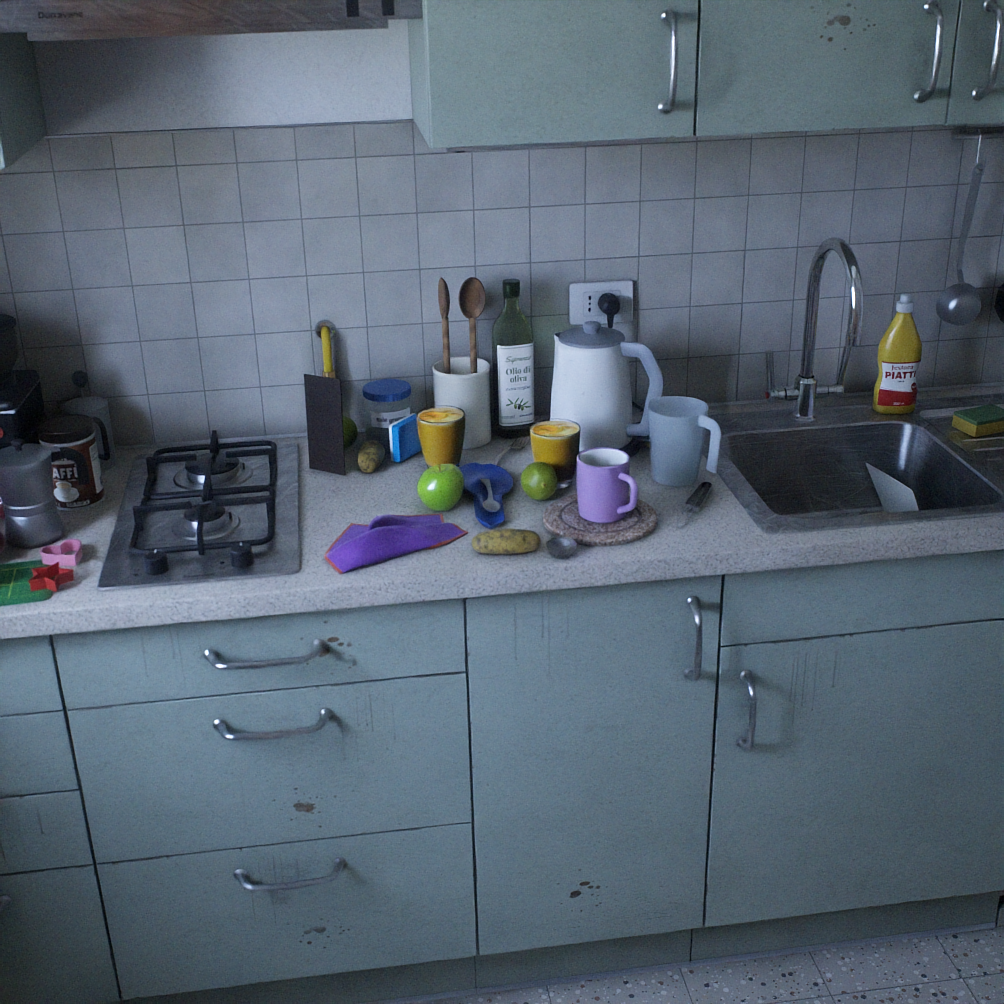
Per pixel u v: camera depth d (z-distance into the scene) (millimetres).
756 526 1987
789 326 2429
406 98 2167
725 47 1883
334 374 2310
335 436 2182
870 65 1925
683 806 2136
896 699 2109
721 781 2126
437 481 2028
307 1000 2276
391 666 1944
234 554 1876
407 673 1953
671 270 2350
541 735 2036
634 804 2120
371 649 1927
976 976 2339
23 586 1855
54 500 1989
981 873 2297
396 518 2012
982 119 1984
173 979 2130
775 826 2183
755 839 2188
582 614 1955
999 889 2320
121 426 2320
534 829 2111
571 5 1828
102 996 2124
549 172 2244
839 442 2372
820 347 2456
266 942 2127
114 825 1989
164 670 1891
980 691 2127
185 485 2157
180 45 2082
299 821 2036
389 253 2262
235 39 2090
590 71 1870
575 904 2190
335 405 2159
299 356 2315
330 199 2209
